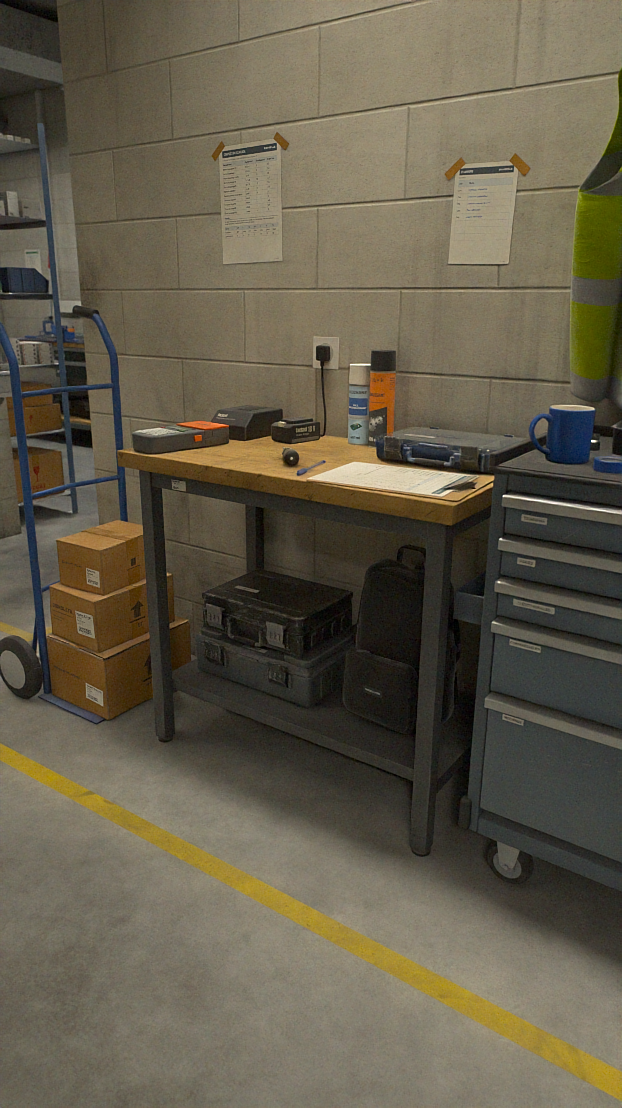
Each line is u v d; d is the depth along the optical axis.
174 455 1.839
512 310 1.753
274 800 1.905
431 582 1.521
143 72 2.179
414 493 1.478
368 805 1.888
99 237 2.439
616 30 1.502
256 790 1.943
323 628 2.012
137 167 2.278
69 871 1.664
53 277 4.048
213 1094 1.199
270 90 1.965
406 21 1.727
